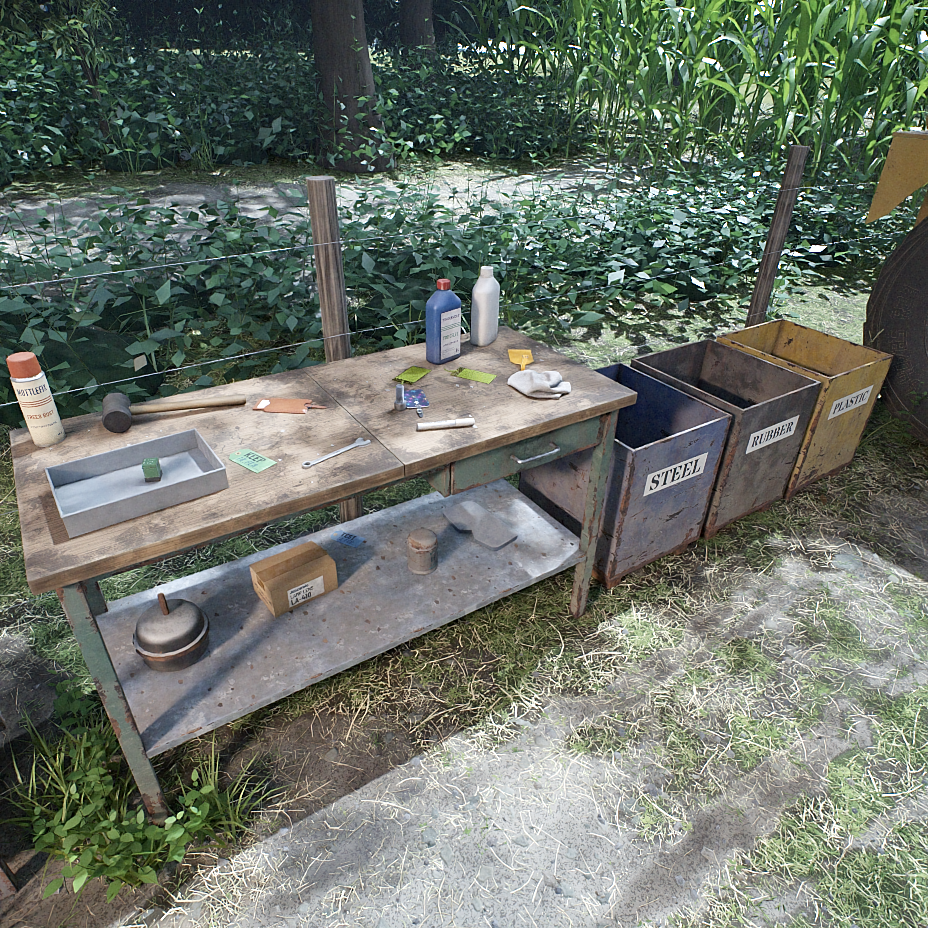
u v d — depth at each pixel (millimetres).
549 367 1918
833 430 2750
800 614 2265
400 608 1851
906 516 2780
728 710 1919
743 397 2788
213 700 1572
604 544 2254
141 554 1189
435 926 1420
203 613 1709
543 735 1835
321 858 1537
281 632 1764
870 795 1699
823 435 2717
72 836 1468
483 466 1632
